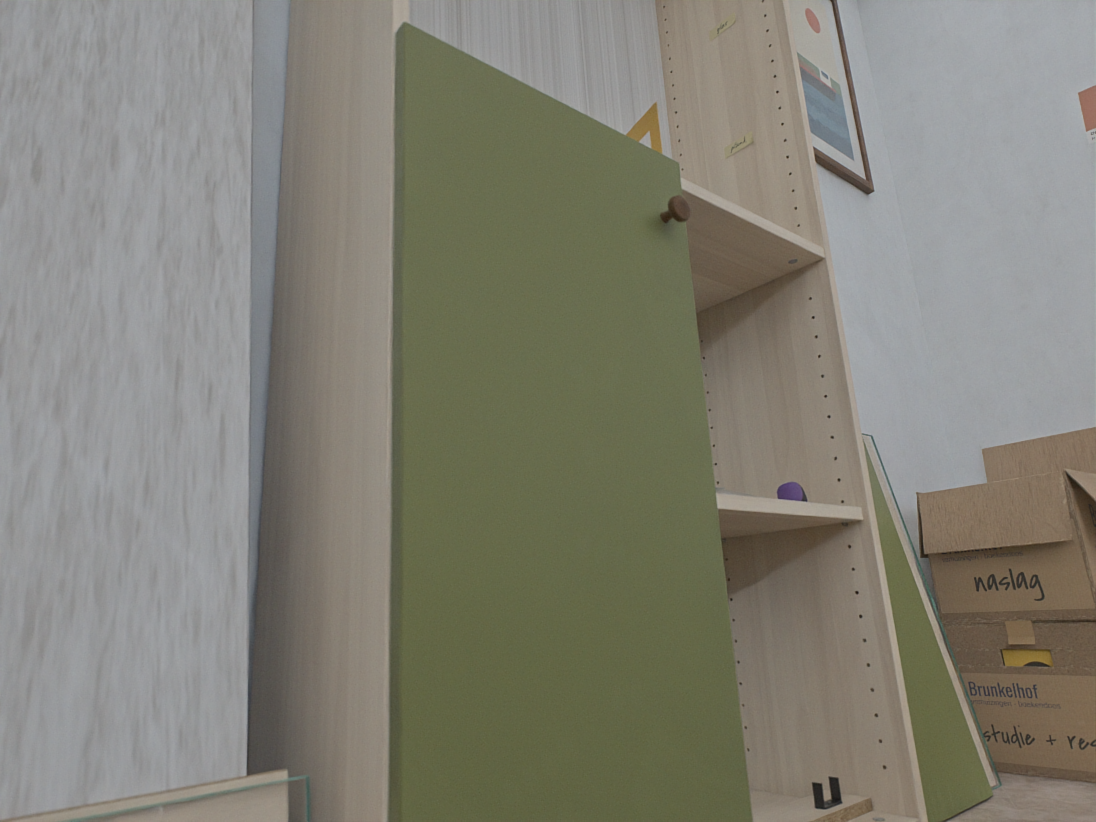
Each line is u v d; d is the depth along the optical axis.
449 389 0.592
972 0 2.115
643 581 0.679
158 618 0.555
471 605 0.557
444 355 0.597
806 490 1.099
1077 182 1.849
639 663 0.651
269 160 0.904
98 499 0.560
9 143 0.618
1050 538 1.427
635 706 0.636
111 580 0.545
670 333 0.796
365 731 0.532
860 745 0.985
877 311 1.929
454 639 0.541
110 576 0.545
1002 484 1.530
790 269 1.159
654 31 1.490
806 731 1.048
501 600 0.575
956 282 2.050
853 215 1.980
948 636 1.575
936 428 1.988
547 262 0.701
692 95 1.398
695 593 0.721
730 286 1.210
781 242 1.070
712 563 0.748
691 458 0.767
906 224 2.184
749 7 1.315
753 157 1.262
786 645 1.090
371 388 0.603
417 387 0.573
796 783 1.049
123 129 0.689
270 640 0.706
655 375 0.763
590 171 0.776
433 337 0.594
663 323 0.793
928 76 2.189
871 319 1.893
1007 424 1.904
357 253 0.665
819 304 1.124
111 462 0.575
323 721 0.590
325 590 0.621
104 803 0.479
